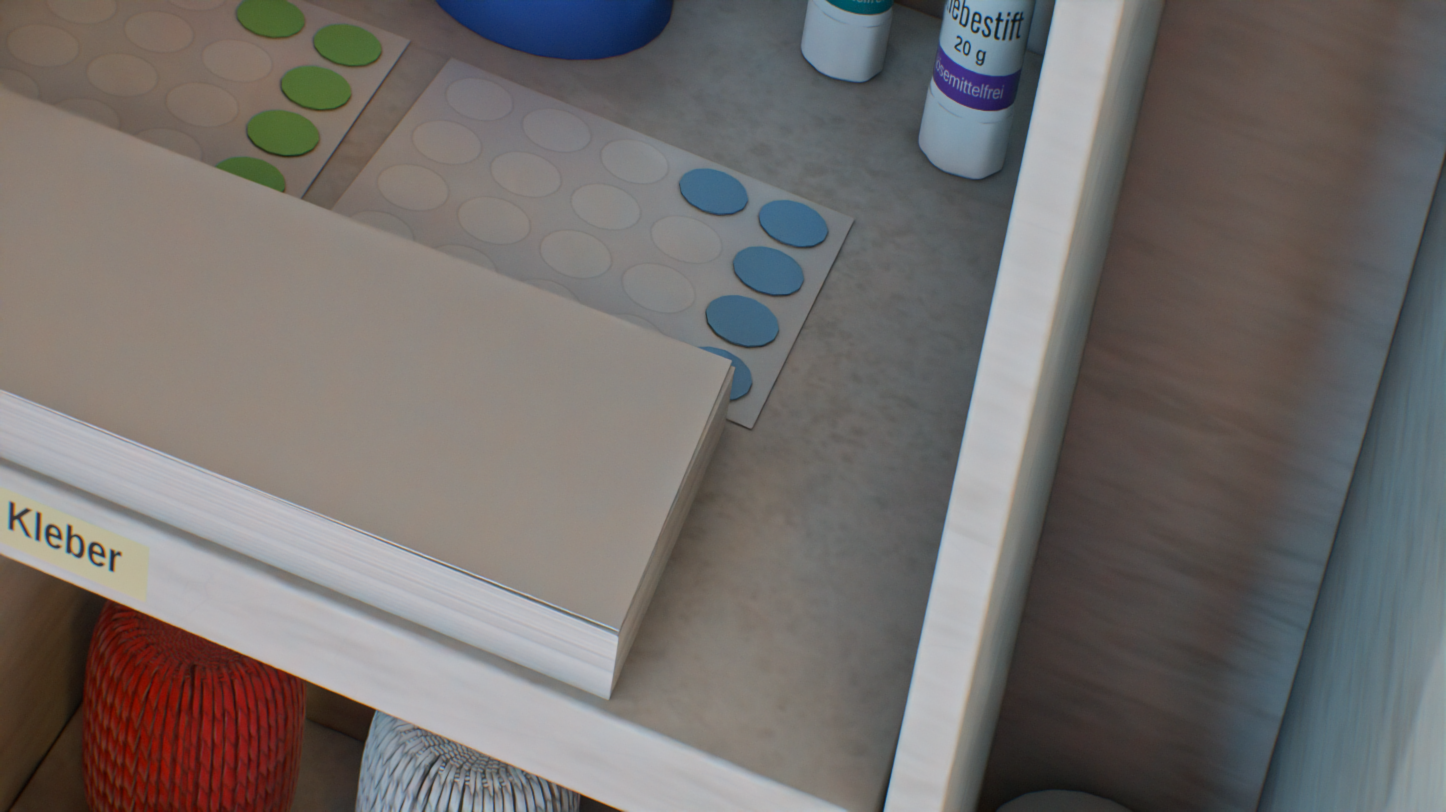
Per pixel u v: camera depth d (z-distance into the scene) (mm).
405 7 780
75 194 654
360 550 587
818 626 616
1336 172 823
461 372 633
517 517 598
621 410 634
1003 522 536
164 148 677
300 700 939
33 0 743
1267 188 832
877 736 593
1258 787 916
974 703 604
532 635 584
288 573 595
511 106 751
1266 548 880
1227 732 911
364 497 593
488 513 597
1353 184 823
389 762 908
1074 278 582
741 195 740
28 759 967
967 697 555
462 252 696
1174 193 841
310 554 592
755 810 580
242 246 652
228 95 728
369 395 620
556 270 698
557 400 632
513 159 732
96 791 935
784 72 795
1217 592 891
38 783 969
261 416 607
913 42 823
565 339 650
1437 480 639
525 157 734
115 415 597
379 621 590
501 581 582
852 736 592
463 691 590
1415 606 623
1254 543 881
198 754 915
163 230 651
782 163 758
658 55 788
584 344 650
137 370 610
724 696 593
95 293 628
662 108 767
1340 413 854
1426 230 818
